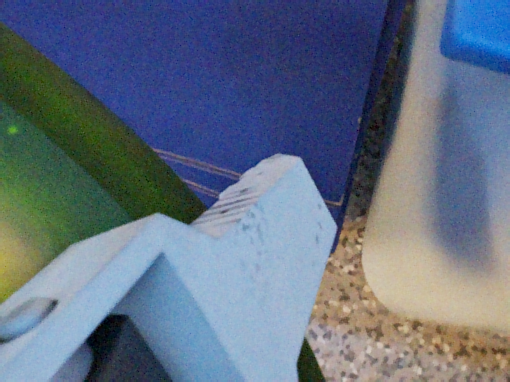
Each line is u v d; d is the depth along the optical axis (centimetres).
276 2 25.0
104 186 9.8
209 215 9.8
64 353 5.4
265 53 24.4
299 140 23.7
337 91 24.4
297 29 24.8
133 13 24.0
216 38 24.2
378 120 29.0
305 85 24.3
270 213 9.3
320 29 25.0
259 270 8.5
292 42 24.6
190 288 7.1
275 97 24.0
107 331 6.4
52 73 10.6
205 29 24.3
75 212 9.5
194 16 24.3
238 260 8.1
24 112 9.6
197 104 23.4
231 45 24.2
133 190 10.1
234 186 11.2
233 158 23.1
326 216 11.1
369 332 26.5
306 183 10.8
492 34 12.3
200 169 23.9
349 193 25.7
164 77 23.5
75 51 23.3
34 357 5.1
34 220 9.4
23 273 9.6
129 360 6.0
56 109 10.0
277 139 23.5
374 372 26.1
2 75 9.6
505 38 12.4
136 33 23.8
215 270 7.6
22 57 10.2
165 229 7.0
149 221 6.8
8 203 9.4
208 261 7.6
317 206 10.9
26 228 9.4
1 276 9.7
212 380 7.7
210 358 7.5
